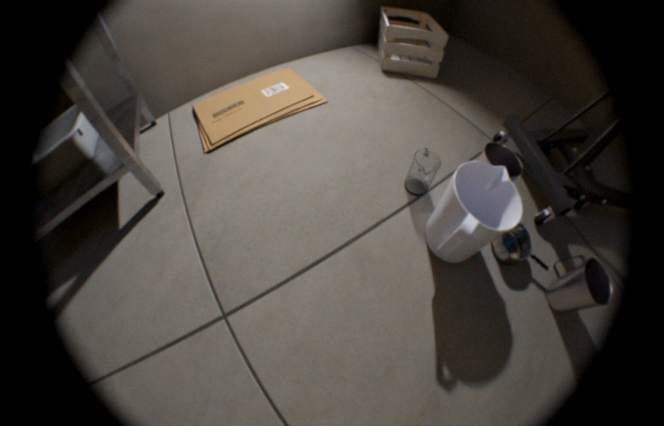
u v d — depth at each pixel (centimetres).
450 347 48.5
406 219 67.9
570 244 61.5
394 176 76.2
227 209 69.4
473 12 137.2
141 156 83.6
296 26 106.2
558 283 49.2
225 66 102.4
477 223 41.3
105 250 59.8
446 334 50.4
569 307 43.5
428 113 95.6
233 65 104.7
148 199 71.4
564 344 43.9
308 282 58.3
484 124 94.2
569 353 42.0
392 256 61.9
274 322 52.6
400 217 68.2
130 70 72.2
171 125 93.8
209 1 72.1
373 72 114.4
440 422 38.3
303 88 100.4
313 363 47.6
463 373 44.5
